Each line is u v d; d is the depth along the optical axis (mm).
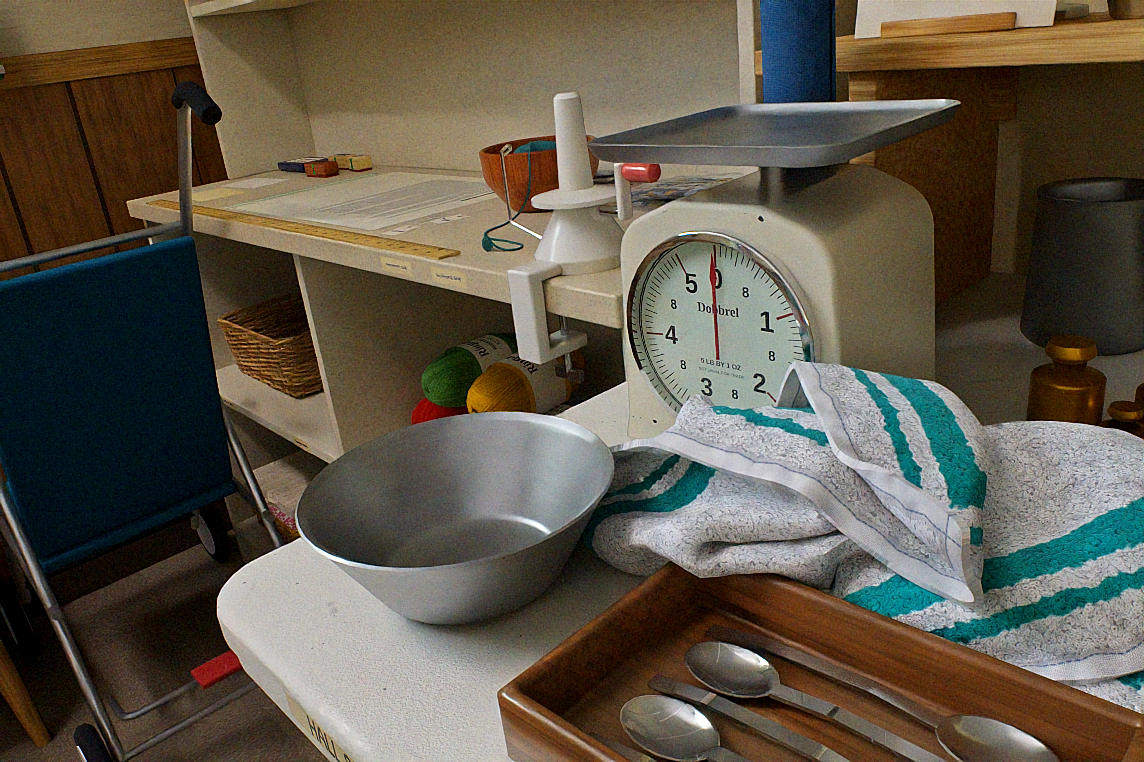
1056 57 545
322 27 1663
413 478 517
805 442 404
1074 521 383
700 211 505
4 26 1577
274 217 1270
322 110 1767
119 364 1277
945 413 412
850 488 389
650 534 409
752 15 772
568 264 795
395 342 1334
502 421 526
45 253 1190
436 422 529
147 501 1422
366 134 1674
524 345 814
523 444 519
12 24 1584
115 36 1702
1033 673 319
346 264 1059
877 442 396
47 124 1654
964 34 619
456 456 526
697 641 401
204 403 1410
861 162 677
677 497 470
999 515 398
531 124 1321
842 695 360
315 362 1582
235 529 1899
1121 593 351
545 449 511
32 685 1613
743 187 532
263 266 1819
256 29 1710
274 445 1919
